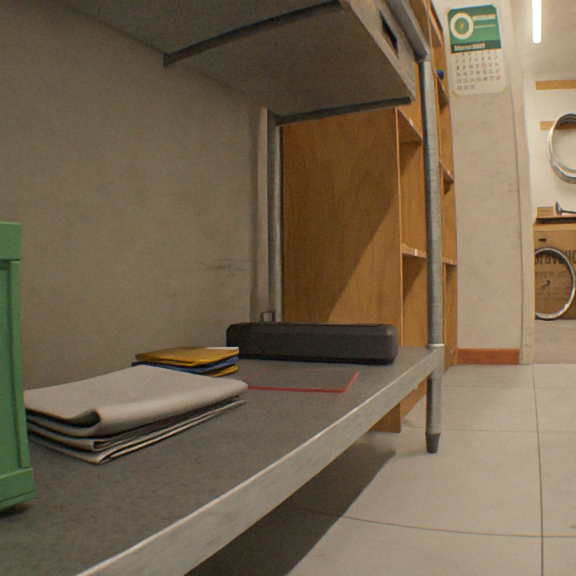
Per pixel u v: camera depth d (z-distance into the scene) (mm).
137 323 979
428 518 810
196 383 655
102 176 891
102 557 249
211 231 1218
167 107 1062
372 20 814
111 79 901
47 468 376
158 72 1029
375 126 1377
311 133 1476
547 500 798
